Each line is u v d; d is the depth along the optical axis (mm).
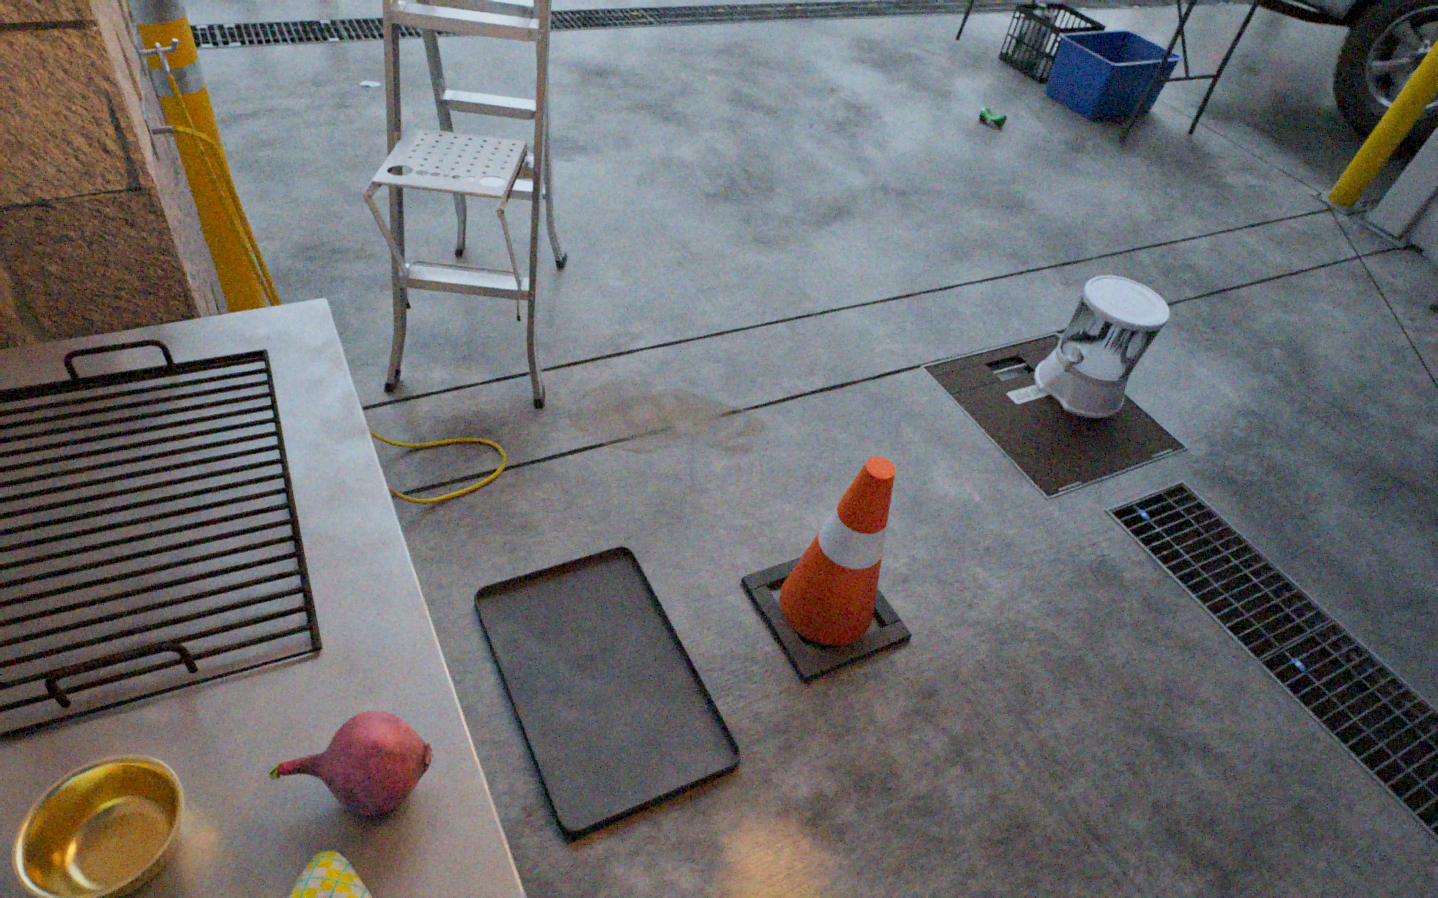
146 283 1142
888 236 3126
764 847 1538
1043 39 4366
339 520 838
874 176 3450
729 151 3439
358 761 608
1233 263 3337
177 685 700
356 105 3324
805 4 4897
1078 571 2105
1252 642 2301
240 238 1588
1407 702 1979
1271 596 2128
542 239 2823
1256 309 3109
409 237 2736
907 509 2177
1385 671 2010
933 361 2626
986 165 3663
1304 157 4223
